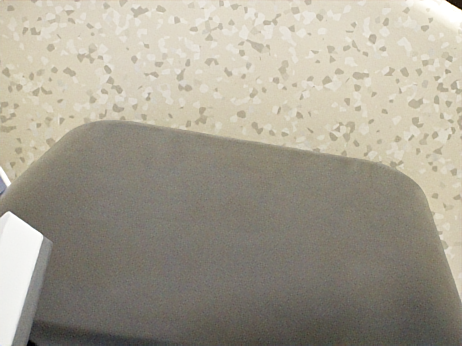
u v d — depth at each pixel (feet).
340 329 0.425
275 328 0.417
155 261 0.470
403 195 0.643
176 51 0.740
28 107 0.770
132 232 0.504
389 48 0.719
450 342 0.435
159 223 0.522
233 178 0.621
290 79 0.736
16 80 0.764
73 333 0.388
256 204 0.577
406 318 0.447
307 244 0.523
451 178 0.746
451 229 0.760
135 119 0.762
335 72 0.730
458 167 0.743
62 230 0.492
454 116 0.730
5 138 0.781
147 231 0.508
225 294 0.444
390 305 0.459
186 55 0.740
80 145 0.647
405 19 0.710
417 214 0.614
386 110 0.735
